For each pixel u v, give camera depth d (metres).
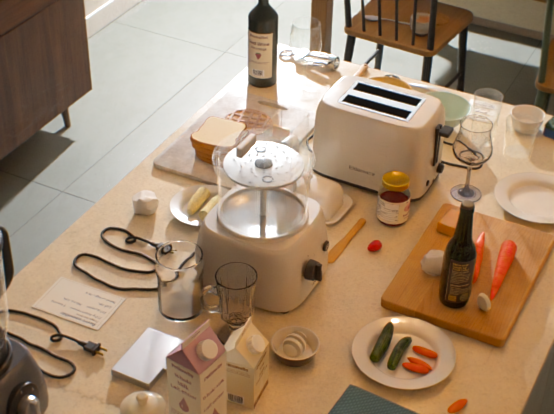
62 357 1.985
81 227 2.303
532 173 2.474
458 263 2.022
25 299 2.117
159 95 4.519
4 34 3.667
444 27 4.085
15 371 1.782
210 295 2.140
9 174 4.040
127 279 2.172
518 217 2.338
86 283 2.159
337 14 5.151
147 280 2.171
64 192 3.960
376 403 1.917
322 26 4.308
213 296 2.138
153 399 1.891
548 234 2.288
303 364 1.981
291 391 1.940
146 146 4.212
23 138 3.932
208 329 1.745
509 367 2.001
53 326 2.056
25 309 2.094
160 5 5.180
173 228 2.308
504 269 2.162
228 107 2.683
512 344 2.050
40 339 2.029
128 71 4.672
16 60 3.762
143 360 1.970
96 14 4.896
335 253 2.247
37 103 3.947
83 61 4.137
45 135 4.256
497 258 2.220
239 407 1.906
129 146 4.209
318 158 2.442
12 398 1.765
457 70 4.328
